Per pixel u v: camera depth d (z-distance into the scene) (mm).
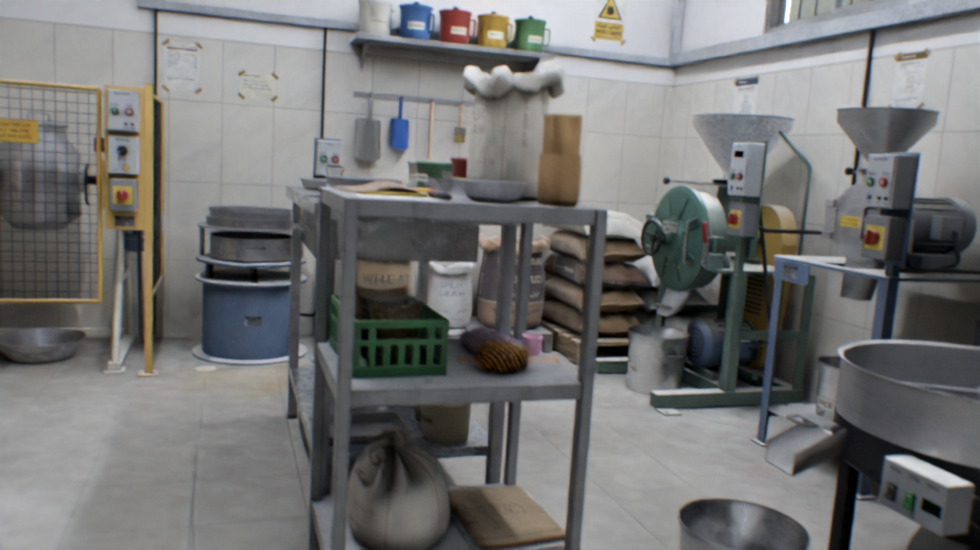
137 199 3239
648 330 3750
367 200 1478
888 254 2360
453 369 1727
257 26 3967
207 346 3708
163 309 4033
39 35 3683
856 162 3316
